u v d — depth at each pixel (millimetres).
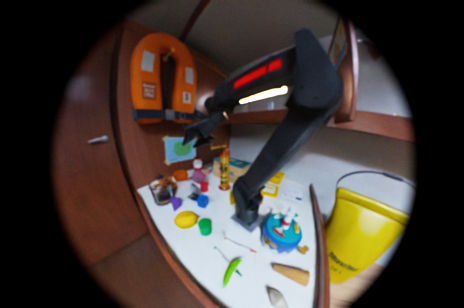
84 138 318
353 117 169
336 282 147
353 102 159
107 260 391
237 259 183
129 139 333
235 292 119
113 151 489
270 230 206
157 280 424
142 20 303
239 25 374
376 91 202
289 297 100
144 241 683
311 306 75
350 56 125
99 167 421
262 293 115
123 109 283
